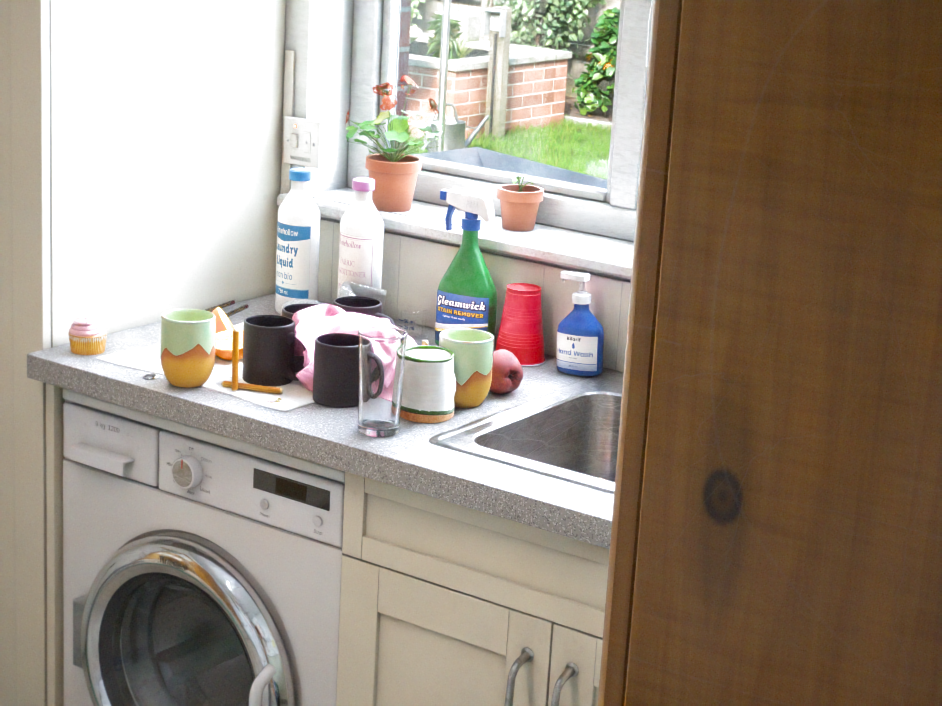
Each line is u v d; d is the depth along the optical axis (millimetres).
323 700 2896
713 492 538
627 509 566
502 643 2657
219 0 3277
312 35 3412
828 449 515
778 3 499
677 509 546
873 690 520
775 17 500
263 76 3409
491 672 2689
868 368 503
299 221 3330
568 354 3103
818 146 500
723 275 523
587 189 3292
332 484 2799
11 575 3267
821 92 496
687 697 556
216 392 2916
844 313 504
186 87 3253
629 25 3159
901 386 499
